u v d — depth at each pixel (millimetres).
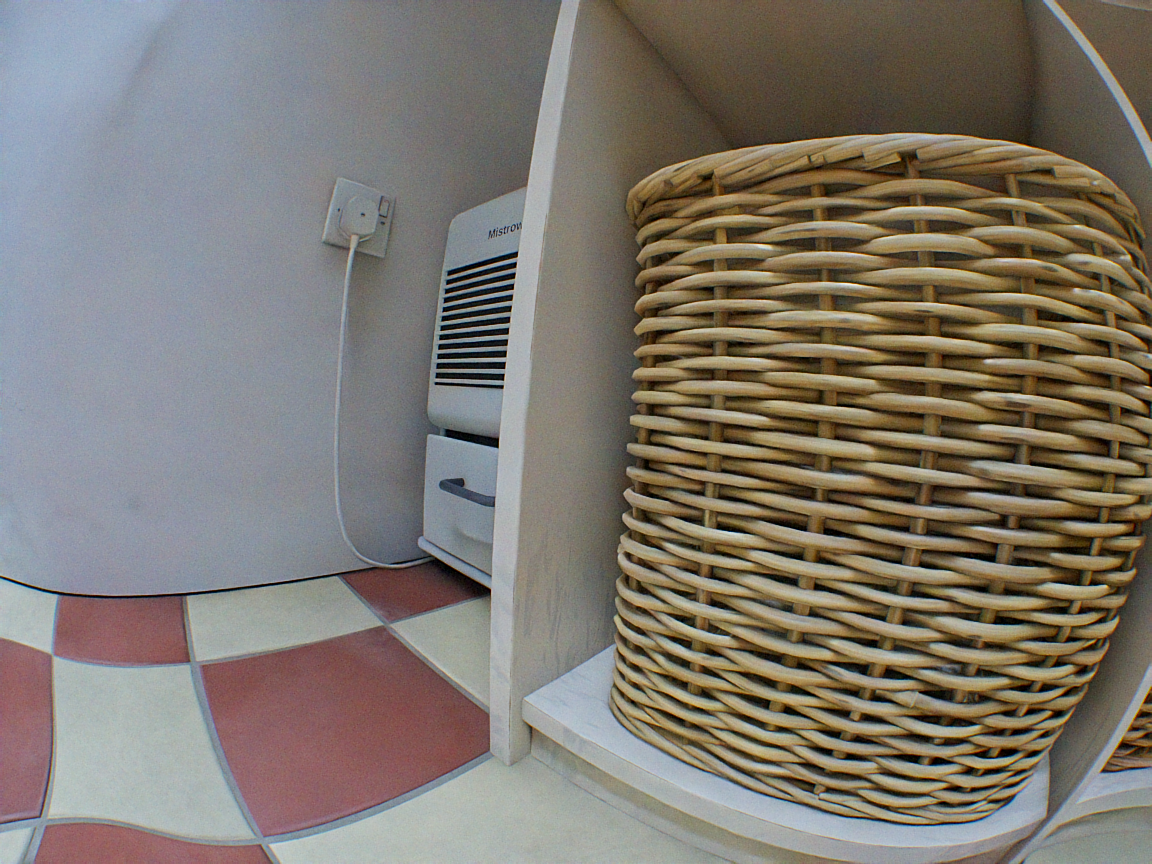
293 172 375
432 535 520
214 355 343
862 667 218
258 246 363
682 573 185
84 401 216
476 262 474
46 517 155
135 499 274
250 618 323
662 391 197
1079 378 83
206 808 94
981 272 108
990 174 98
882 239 130
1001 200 95
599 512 276
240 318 362
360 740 220
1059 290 87
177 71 191
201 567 336
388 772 198
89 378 220
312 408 442
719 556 175
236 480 373
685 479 190
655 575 197
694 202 177
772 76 288
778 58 263
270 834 109
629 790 192
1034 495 100
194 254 305
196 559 332
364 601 426
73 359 197
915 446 124
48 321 150
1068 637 115
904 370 127
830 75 264
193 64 208
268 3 244
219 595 341
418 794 188
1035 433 95
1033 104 146
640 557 202
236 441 372
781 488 162
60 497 182
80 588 190
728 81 309
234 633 289
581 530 262
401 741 230
